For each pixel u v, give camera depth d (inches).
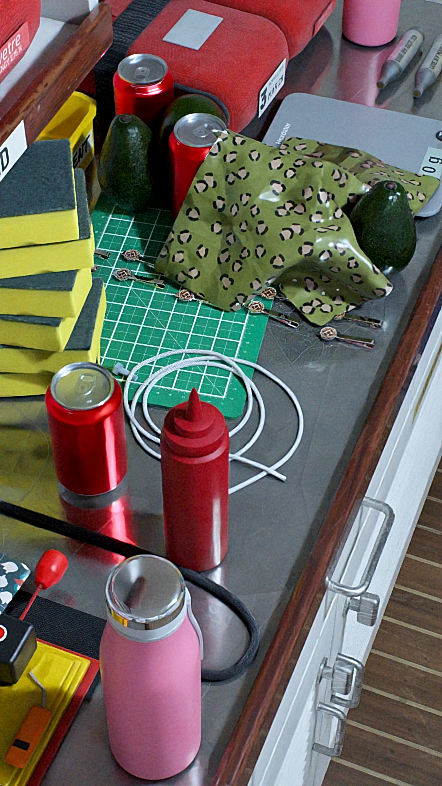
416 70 63.62
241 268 51.40
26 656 40.27
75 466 44.62
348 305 52.43
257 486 46.60
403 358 49.64
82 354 46.90
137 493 46.37
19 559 44.47
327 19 66.54
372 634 74.97
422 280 53.76
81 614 42.90
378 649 80.74
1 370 47.91
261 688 40.30
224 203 52.11
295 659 42.50
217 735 40.19
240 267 51.44
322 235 50.20
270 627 42.74
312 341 51.41
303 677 50.54
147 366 50.27
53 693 40.15
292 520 45.62
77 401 43.06
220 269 51.99
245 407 49.09
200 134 52.38
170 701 35.61
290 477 46.88
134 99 55.07
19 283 44.64
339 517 44.66
